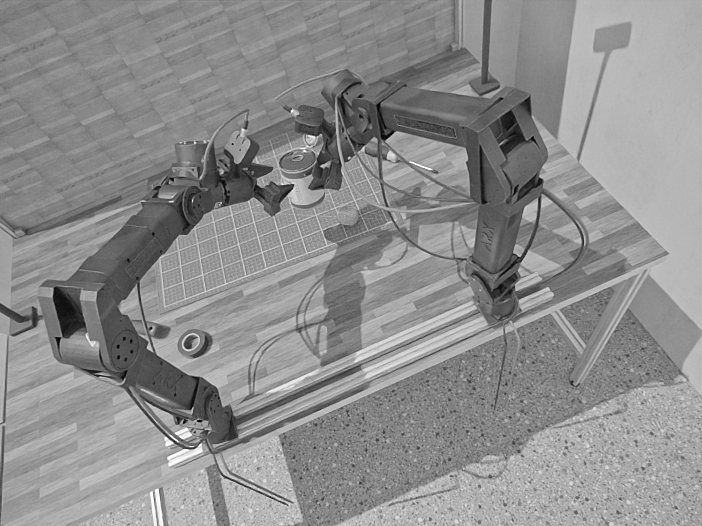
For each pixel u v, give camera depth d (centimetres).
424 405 165.7
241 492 162.8
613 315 116.4
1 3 96.1
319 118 85.7
